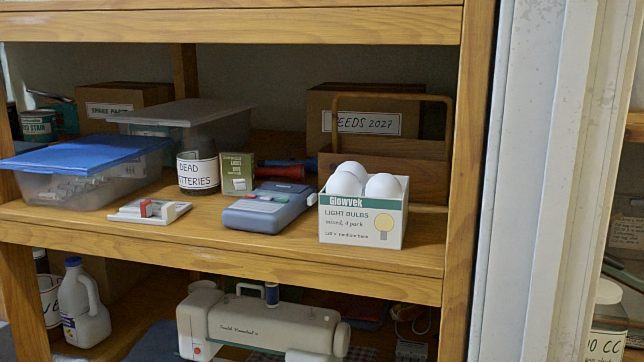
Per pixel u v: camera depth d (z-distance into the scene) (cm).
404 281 77.6
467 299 75.3
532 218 63.3
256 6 72.5
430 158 118.8
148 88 157.6
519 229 64.1
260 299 113.3
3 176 103.0
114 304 166.8
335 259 79.9
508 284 66.5
